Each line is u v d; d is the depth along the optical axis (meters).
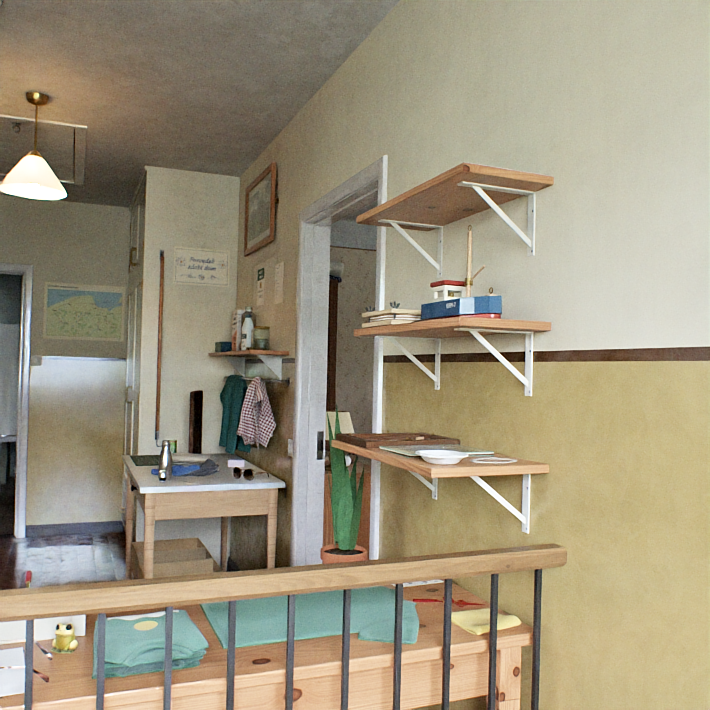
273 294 3.748
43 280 5.334
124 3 2.416
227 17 2.502
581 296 1.472
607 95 1.415
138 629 1.401
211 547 4.511
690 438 1.200
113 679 1.245
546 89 1.602
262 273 3.972
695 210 1.204
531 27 1.662
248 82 3.074
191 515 3.243
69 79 3.076
